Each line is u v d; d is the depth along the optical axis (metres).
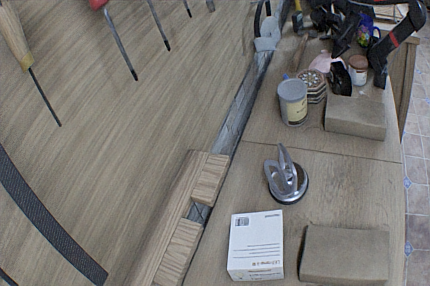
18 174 0.177
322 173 0.660
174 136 0.493
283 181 0.649
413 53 0.981
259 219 0.567
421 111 1.643
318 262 0.472
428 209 1.163
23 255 0.210
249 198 0.691
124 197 0.384
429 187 1.244
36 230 0.233
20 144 0.211
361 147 0.662
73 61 0.273
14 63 0.189
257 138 0.817
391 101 0.720
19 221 0.209
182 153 0.522
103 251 0.344
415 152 1.458
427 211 1.160
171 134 0.484
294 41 1.128
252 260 0.511
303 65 0.988
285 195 0.607
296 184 0.603
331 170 0.655
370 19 0.888
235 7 0.683
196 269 0.606
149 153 0.433
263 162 0.751
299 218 0.605
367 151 0.646
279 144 0.642
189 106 0.530
